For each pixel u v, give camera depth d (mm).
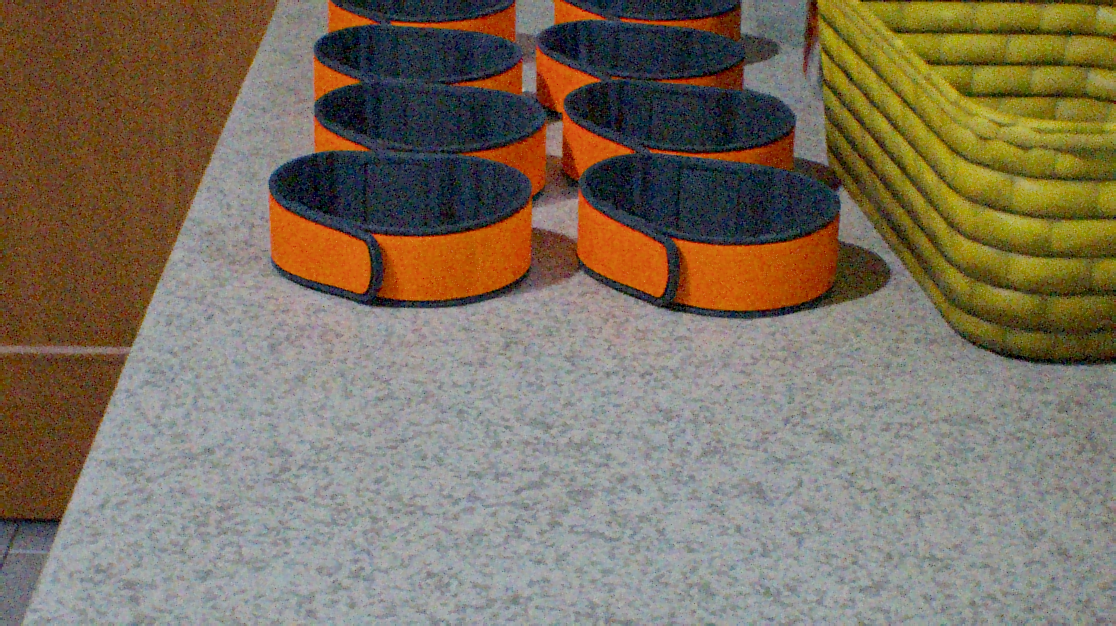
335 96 651
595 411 491
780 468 464
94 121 2063
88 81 2046
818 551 429
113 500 444
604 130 625
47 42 2027
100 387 2180
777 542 432
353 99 656
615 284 561
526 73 763
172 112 2061
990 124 491
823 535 435
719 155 609
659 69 733
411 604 406
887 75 563
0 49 2029
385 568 419
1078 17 668
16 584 2131
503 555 425
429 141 659
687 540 433
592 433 480
